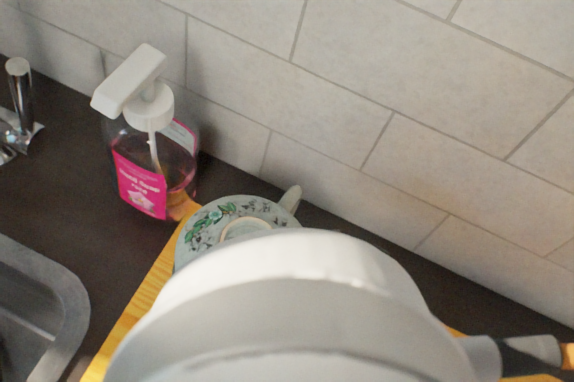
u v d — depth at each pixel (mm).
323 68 333
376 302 87
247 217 314
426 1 269
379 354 73
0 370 482
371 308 84
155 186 376
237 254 129
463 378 81
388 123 348
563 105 284
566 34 252
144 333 89
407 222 429
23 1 407
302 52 330
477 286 456
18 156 434
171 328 84
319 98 356
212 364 70
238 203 333
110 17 380
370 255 133
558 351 119
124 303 393
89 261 404
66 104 470
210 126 436
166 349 78
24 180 427
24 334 540
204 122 435
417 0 271
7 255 392
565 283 406
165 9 350
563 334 448
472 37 274
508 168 337
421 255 459
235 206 330
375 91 331
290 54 336
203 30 351
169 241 422
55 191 427
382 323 81
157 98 334
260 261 123
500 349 120
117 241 416
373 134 362
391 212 427
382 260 134
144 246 418
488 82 292
